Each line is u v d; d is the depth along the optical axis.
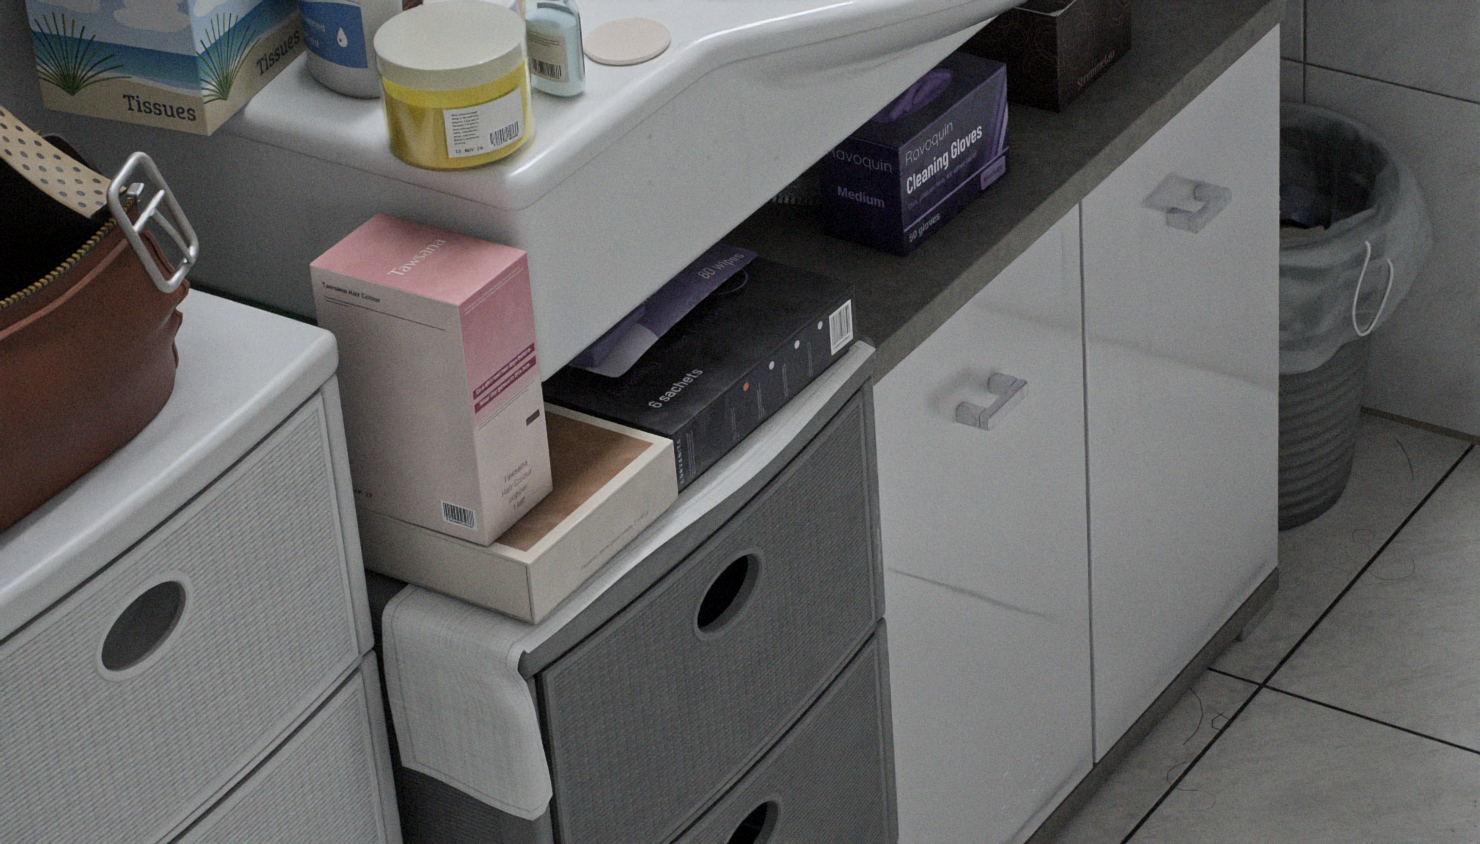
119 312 2.120
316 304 2.277
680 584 2.417
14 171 2.198
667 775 2.464
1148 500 3.051
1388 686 3.221
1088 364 2.904
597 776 2.402
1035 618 2.935
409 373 2.263
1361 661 3.252
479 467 2.271
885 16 2.426
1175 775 3.142
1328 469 3.400
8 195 2.211
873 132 2.692
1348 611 3.312
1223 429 3.138
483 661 2.308
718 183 2.439
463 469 2.277
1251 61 3.012
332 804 2.344
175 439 2.153
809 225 2.764
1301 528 3.417
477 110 2.241
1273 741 3.171
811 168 3.068
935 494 2.751
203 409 2.176
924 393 2.701
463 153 2.253
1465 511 3.423
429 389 2.260
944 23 2.480
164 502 2.126
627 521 2.361
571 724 2.365
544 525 2.314
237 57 2.332
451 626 2.320
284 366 2.209
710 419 2.418
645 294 2.400
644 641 2.401
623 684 2.396
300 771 2.305
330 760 2.332
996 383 2.772
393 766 2.421
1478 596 3.317
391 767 2.399
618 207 2.352
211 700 2.211
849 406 2.553
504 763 2.322
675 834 2.492
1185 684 3.200
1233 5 3.003
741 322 2.490
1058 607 2.963
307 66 2.386
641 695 2.415
